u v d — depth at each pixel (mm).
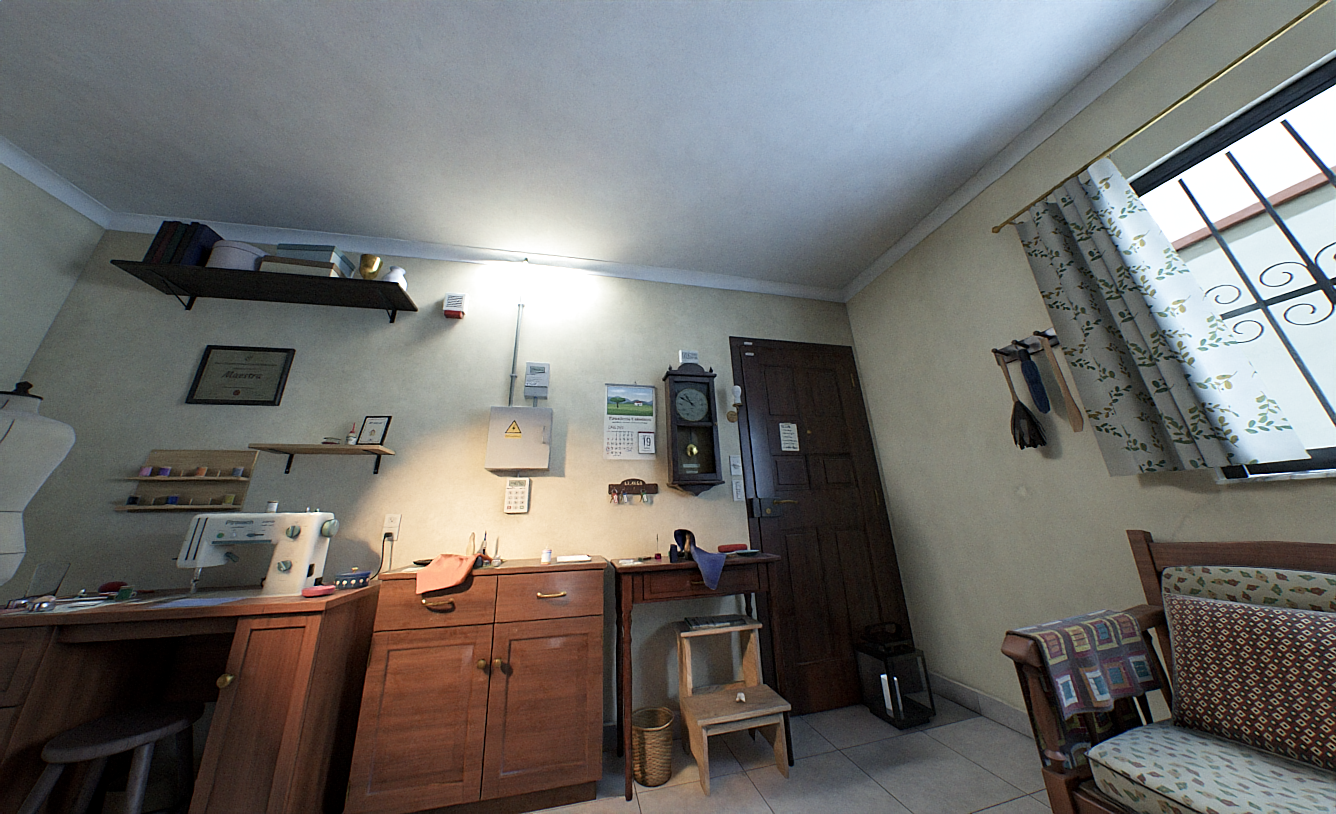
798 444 2307
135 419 1595
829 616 2007
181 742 1086
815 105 1482
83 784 993
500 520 1809
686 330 2408
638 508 1977
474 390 1984
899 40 1270
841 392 2514
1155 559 1161
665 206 1963
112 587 1315
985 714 1703
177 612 1061
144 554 1457
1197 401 1082
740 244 2264
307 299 1885
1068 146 1488
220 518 1312
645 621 1807
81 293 1701
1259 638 841
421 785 1189
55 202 1624
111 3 1071
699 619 1755
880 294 2475
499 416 1877
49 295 1622
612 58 1303
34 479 1257
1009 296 1700
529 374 2018
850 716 1788
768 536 2074
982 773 1341
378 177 1710
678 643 1728
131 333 1697
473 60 1286
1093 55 1315
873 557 2174
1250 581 932
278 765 1018
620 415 2120
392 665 1274
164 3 1081
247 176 1660
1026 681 992
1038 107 1497
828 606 2023
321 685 1150
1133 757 810
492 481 1859
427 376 1952
